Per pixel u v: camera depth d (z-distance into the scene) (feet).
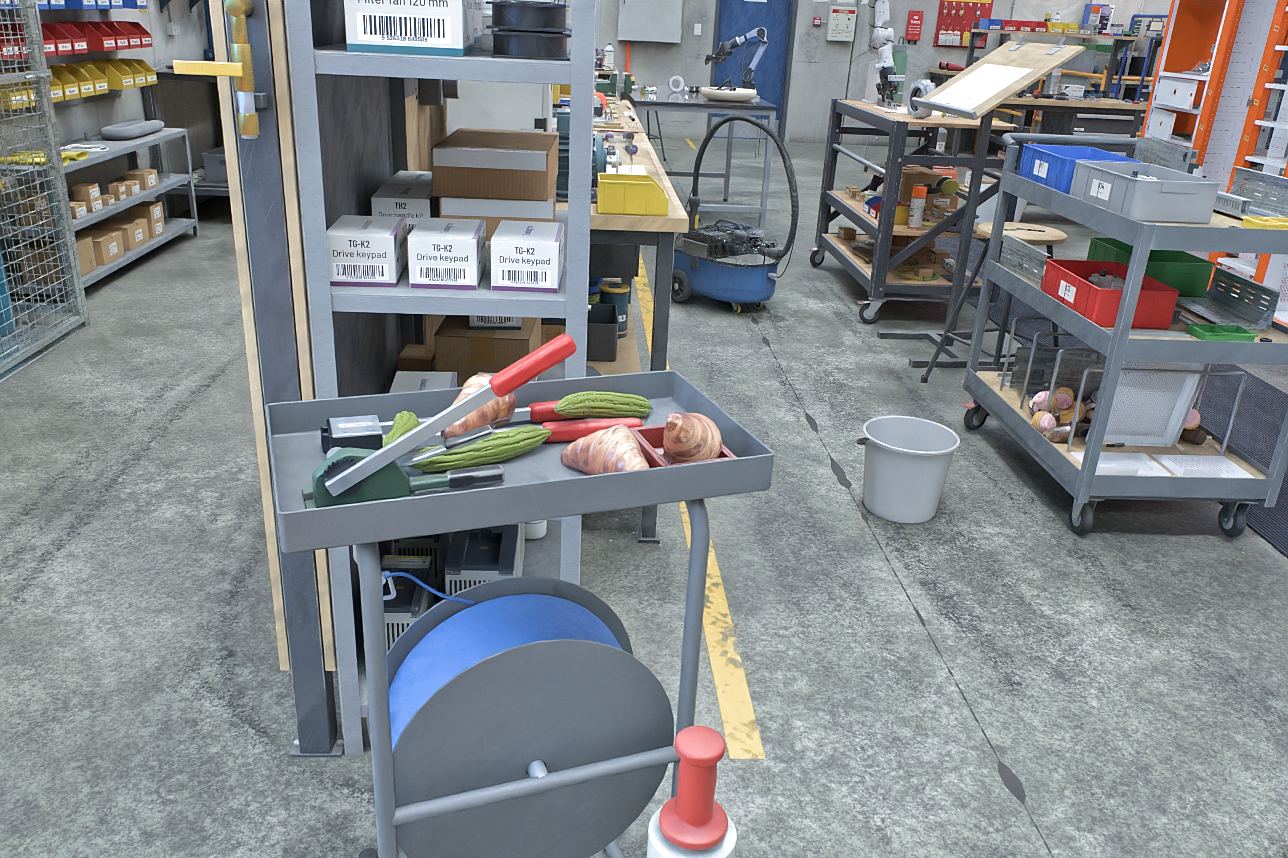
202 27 22.444
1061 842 5.961
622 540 9.109
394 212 6.313
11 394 11.641
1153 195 8.659
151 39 18.107
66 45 15.113
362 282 5.349
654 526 9.050
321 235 5.096
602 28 37.107
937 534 9.500
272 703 6.794
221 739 6.444
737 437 4.334
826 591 8.459
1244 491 9.329
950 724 6.921
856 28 37.546
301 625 5.953
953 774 6.460
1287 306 16.575
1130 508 10.218
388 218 5.686
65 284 14.586
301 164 4.958
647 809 6.052
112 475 9.839
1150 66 38.414
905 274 16.479
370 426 4.201
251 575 8.271
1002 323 12.307
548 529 8.418
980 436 11.833
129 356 13.020
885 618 8.117
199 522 9.053
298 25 4.716
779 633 7.849
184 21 21.416
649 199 7.892
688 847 3.496
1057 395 10.498
